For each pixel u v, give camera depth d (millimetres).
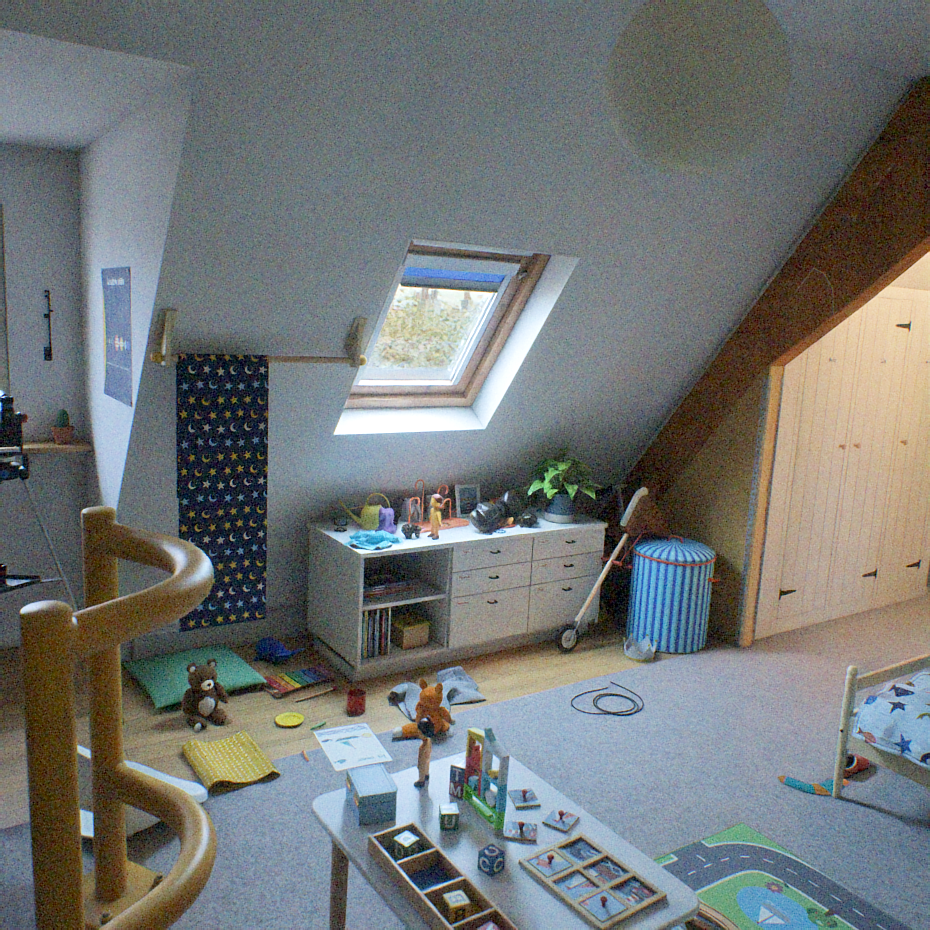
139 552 1982
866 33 2954
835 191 3782
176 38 2186
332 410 3506
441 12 2425
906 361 4792
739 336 4211
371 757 3078
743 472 4238
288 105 2444
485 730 1876
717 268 3862
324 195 2719
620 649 4222
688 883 2465
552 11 2565
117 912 2192
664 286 3800
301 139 2541
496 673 3863
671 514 4651
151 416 3121
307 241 2825
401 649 3844
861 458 4709
